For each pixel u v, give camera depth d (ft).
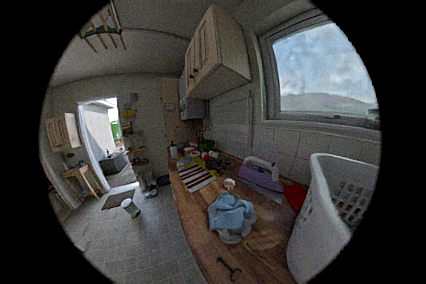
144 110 3.896
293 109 1.161
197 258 0.316
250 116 1.730
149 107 4.032
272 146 1.378
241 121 1.992
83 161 1.799
